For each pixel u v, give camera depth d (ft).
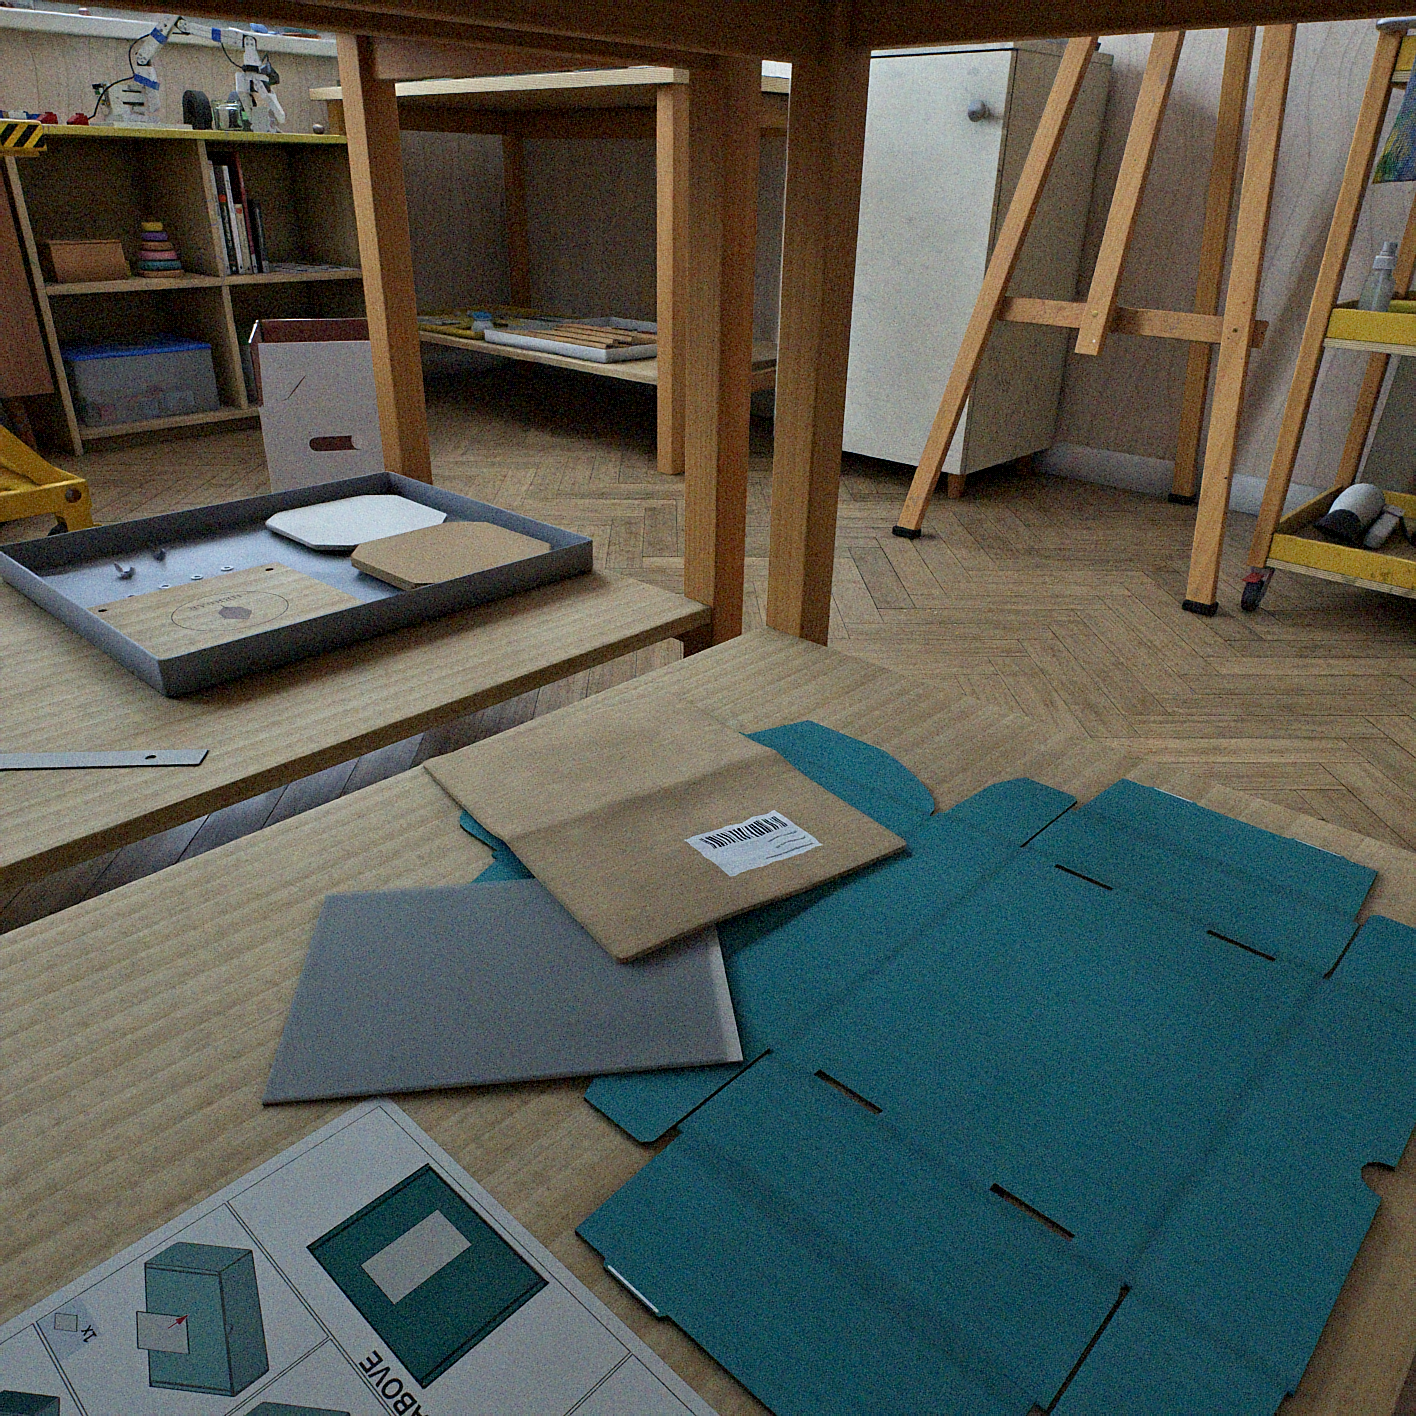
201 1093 1.663
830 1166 1.549
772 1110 1.640
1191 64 6.543
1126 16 2.240
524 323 9.834
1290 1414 1.258
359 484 4.515
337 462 6.104
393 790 2.478
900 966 1.943
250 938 1.997
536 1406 1.250
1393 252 4.722
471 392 10.382
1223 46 6.403
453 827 2.344
